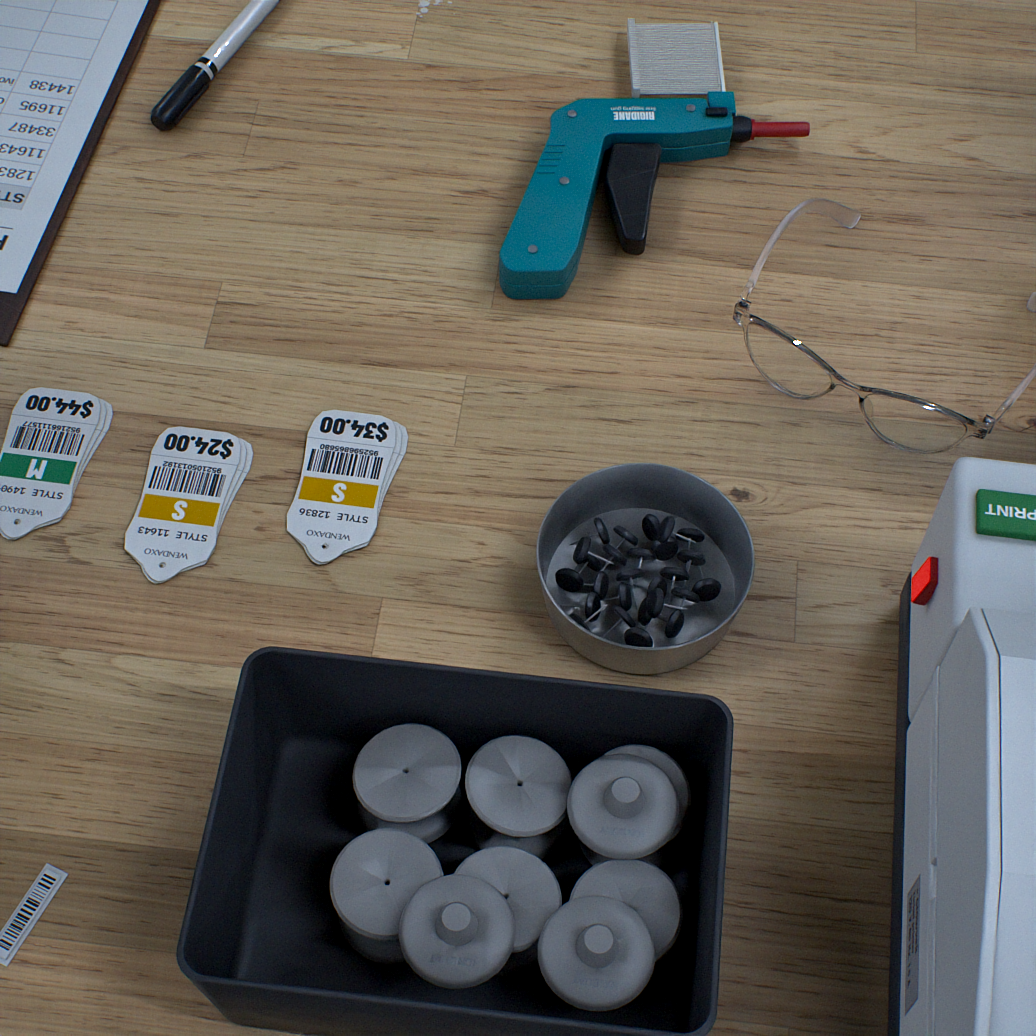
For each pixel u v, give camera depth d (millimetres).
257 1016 631
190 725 724
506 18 959
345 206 882
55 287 851
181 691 733
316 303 848
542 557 744
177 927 677
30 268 853
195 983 593
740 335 841
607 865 648
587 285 856
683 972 663
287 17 957
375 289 853
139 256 862
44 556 768
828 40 953
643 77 919
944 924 572
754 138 912
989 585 627
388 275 858
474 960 615
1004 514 639
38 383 819
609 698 654
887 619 756
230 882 650
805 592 763
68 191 881
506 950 620
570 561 767
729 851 698
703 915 632
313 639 747
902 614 739
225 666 739
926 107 926
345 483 788
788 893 688
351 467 793
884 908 686
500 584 763
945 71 941
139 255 863
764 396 821
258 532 776
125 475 792
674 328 842
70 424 804
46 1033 654
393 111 919
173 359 828
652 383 824
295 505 782
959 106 927
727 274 861
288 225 875
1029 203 890
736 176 897
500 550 773
